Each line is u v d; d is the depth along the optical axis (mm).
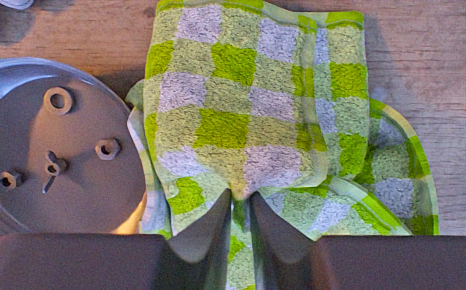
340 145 171
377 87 207
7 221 213
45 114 202
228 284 187
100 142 197
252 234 129
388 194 189
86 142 205
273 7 180
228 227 126
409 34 200
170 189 160
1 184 204
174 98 152
